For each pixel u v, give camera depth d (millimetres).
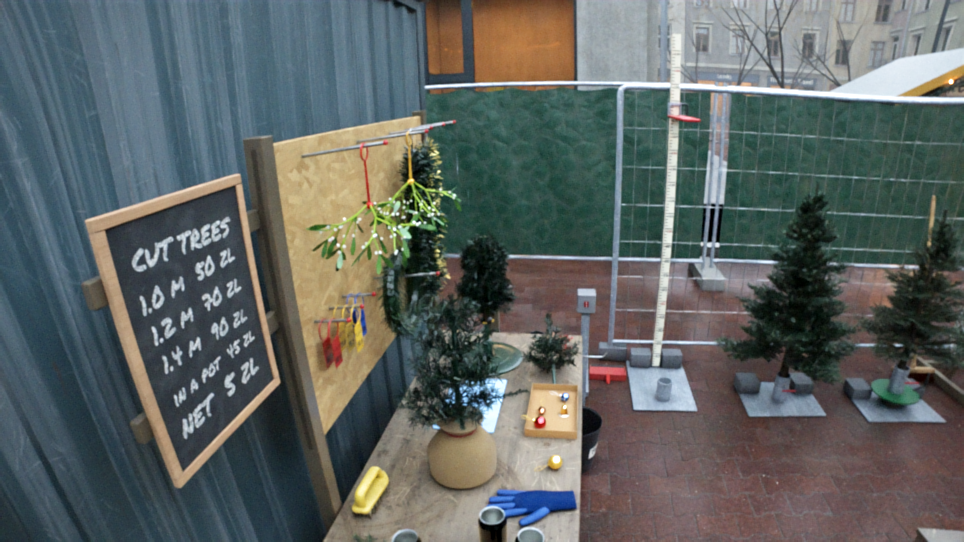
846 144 4440
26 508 647
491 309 1924
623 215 5045
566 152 4873
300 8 1376
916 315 2640
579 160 4883
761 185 4759
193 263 767
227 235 854
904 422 2721
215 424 821
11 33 616
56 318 706
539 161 4979
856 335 3835
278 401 1393
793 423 2833
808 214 2686
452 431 1308
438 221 1364
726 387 3264
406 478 1393
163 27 885
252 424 1239
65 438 720
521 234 5239
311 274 1158
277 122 1323
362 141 1367
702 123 4585
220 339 841
